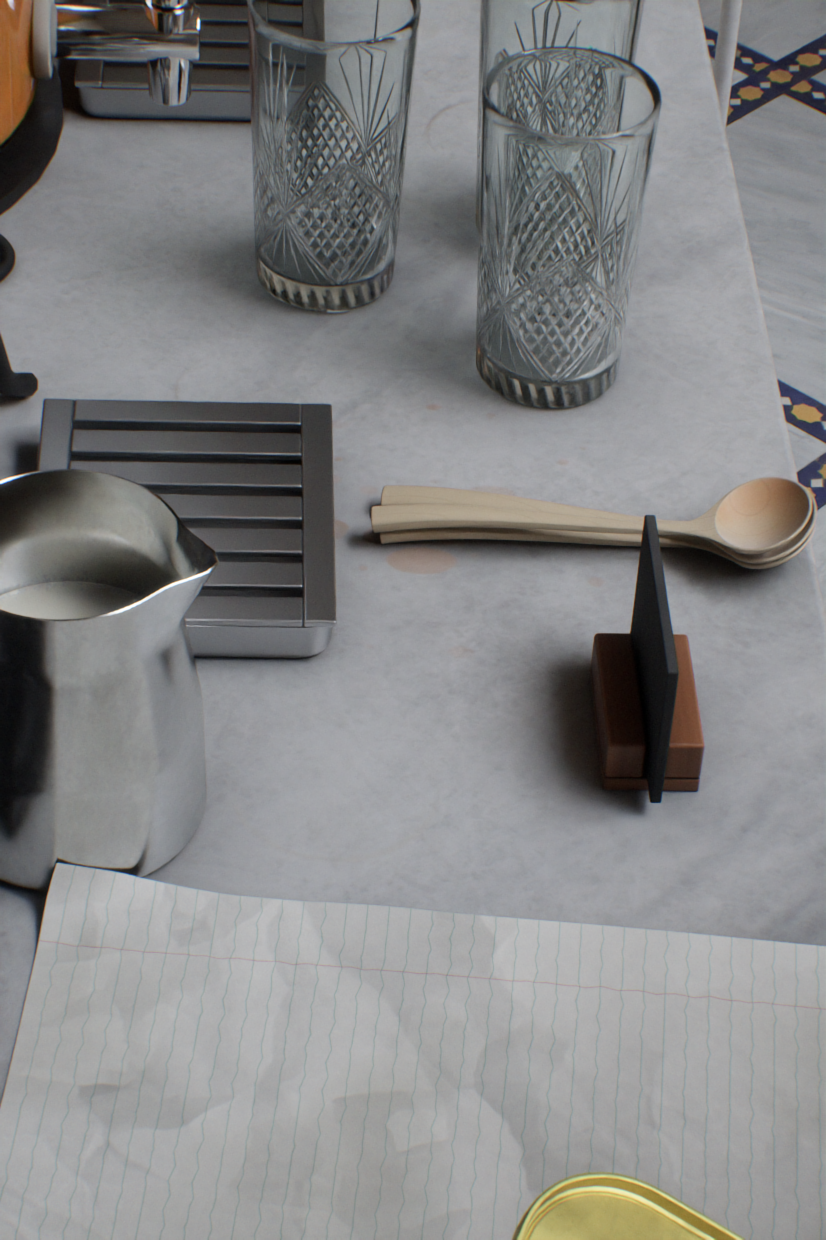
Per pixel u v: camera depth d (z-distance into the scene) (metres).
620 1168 0.954
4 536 1.026
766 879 1.054
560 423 1.246
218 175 1.375
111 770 1.001
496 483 1.214
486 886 1.045
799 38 3.307
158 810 1.023
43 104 1.051
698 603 1.164
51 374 1.255
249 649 1.122
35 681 0.981
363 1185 0.944
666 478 1.222
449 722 1.107
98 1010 0.993
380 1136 0.959
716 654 1.142
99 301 1.296
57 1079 0.970
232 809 1.067
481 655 1.136
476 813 1.072
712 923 1.037
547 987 1.010
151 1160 0.947
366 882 1.044
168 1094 0.968
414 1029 0.994
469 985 1.009
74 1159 0.945
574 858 1.057
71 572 1.050
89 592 1.050
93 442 1.187
